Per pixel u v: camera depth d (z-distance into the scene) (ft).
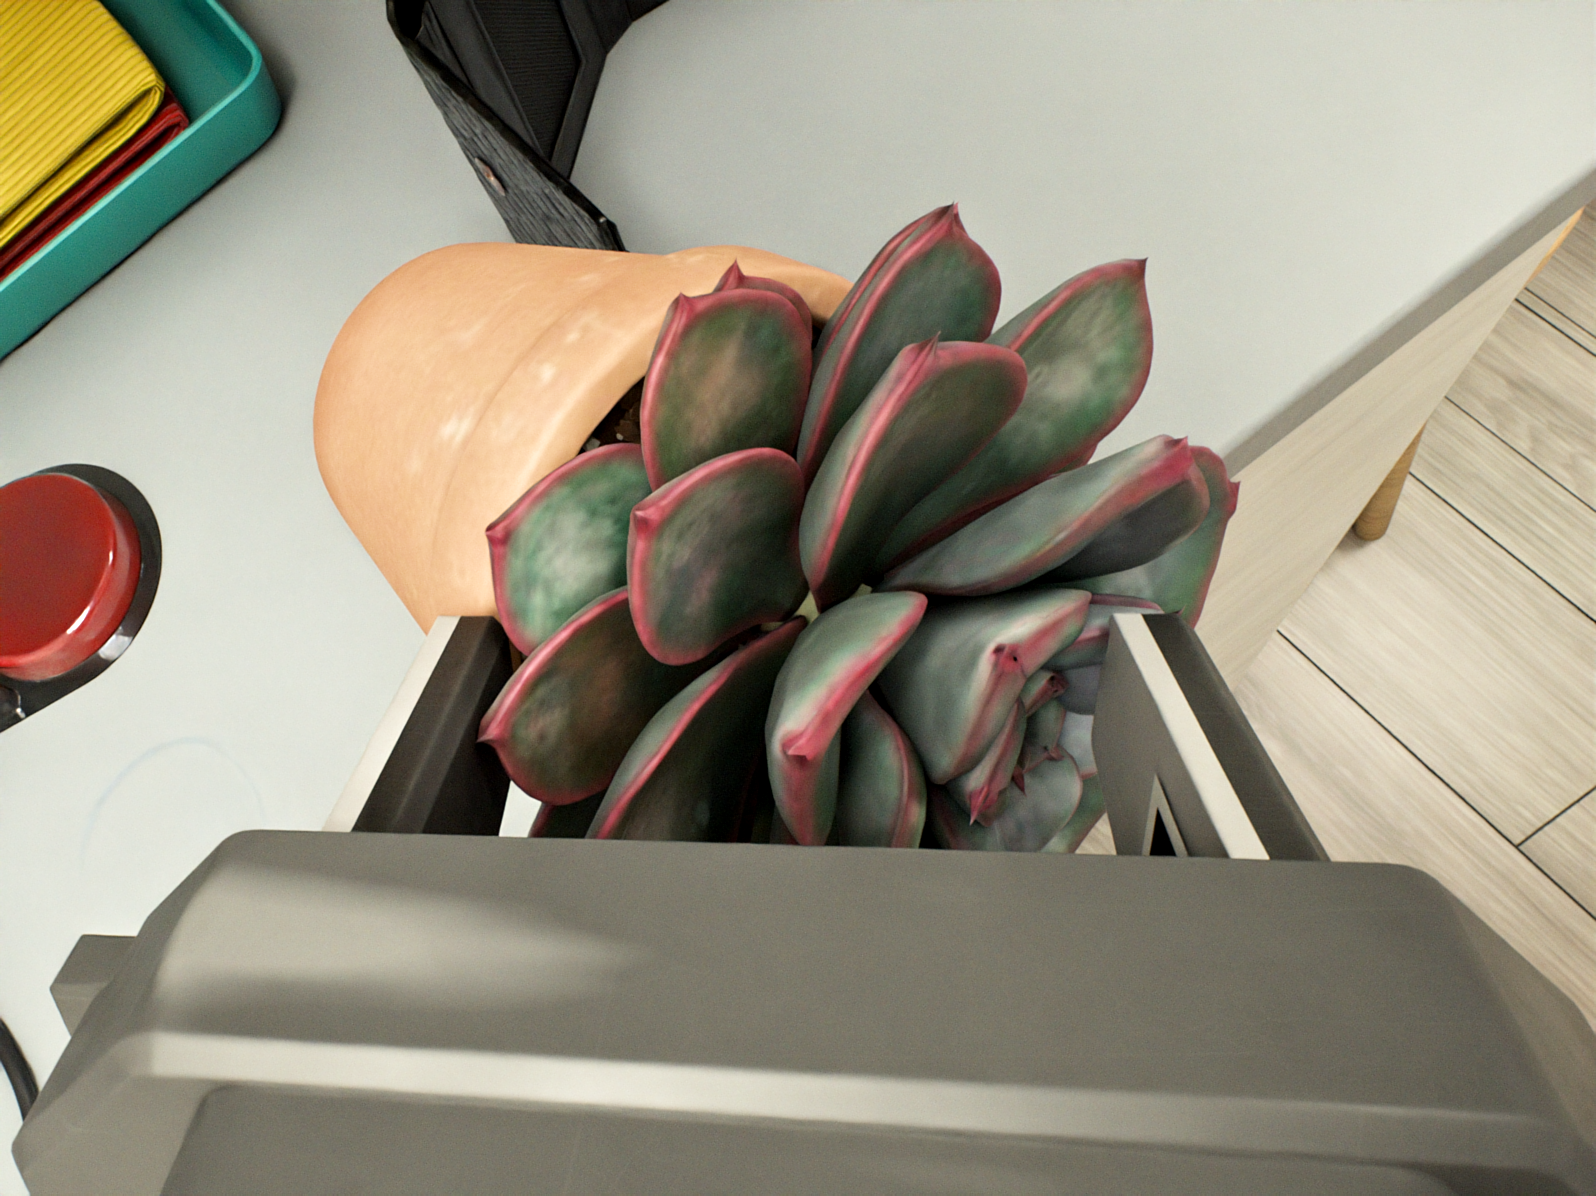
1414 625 3.664
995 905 0.314
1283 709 3.697
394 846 0.354
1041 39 1.217
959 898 0.317
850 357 0.510
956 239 0.514
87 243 1.400
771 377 0.536
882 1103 0.276
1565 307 3.796
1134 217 1.139
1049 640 0.482
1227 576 1.758
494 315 0.650
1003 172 1.188
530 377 0.582
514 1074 0.291
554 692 0.516
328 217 1.403
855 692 0.453
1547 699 3.517
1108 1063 0.274
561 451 0.570
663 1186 0.270
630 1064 0.287
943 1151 0.270
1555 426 3.710
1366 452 1.649
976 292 0.540
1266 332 1.077
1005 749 0.511
